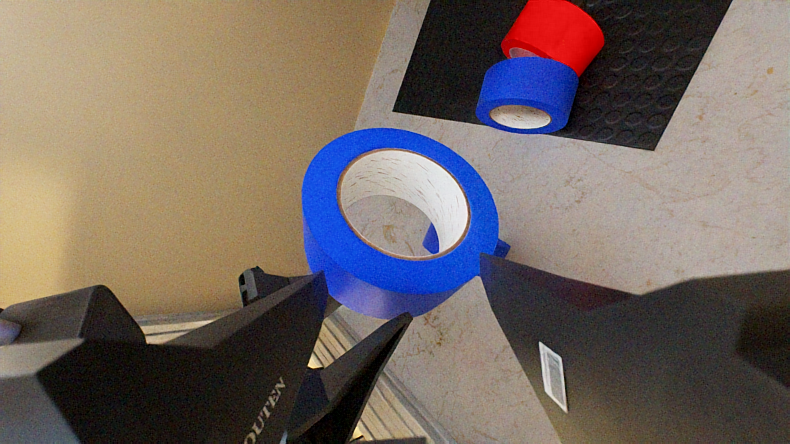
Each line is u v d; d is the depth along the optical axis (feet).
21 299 1.551
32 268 1.534
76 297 0.351
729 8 1.012
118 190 1.640
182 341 0.204
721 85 1.003
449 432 1.542
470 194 0.596
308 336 0.308
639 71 1.155
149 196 1.741
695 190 1.016
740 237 0.933
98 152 1.532
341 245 0.463
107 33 1.402
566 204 1.288
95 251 1.674
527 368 0.263
